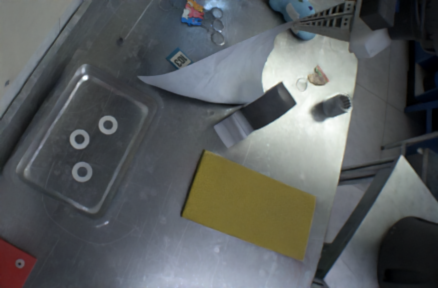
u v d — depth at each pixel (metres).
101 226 0.504
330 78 0.714
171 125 0.596
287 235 0.546
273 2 0.749
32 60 0.439
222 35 0.695
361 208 0.661
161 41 0.662
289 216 0.561
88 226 0.500
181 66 0.645
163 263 0.497
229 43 0.693
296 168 0.609
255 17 0.737
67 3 0.411
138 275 0.483
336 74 0.723
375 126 1.718
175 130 0.593
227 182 0.566
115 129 0.566
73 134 0.548
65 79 0.549
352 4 0.426
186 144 0.587
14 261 0.450
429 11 0.315
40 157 0.525
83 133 0.552
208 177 0.564
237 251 0.525
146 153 0.566
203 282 0.495
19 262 0.448
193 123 0.606
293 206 0.570
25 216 0.487
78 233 0.492
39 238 0.478
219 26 0.706
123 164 0.543
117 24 0.658
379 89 1.835
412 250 0.541
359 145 1.645
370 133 1.691
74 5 0.497
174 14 0.695
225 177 0.569
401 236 0.582
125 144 0.562
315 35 0.735
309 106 0.672
